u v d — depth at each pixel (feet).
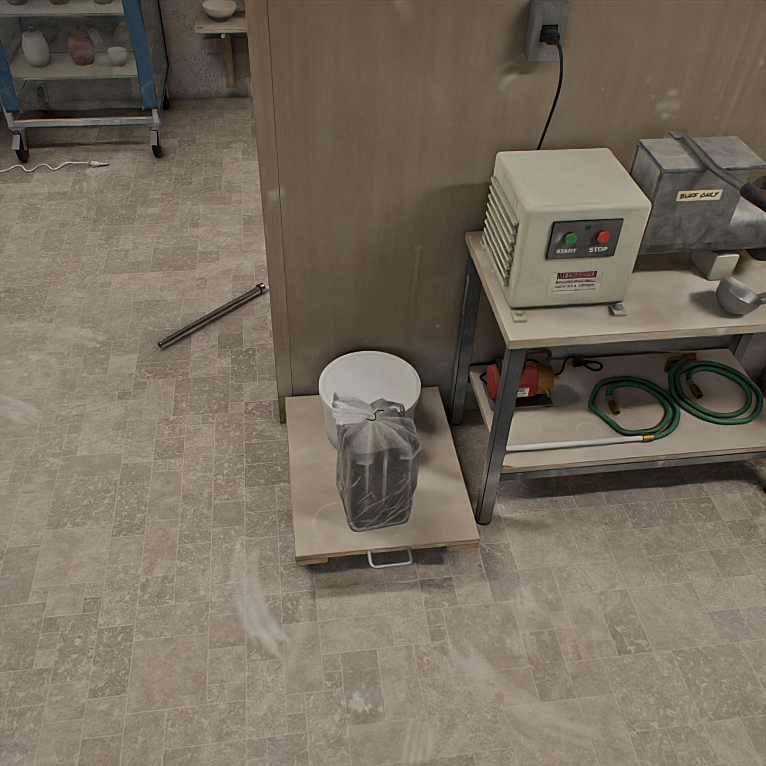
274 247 6.368
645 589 6.478
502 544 6.769
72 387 8.064
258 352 8.566
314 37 5.281
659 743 5.540
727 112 6.091
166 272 9.638
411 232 6.449
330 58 5.392
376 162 5.975
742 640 6.159
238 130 12.649
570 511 7.061
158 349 8.552
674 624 6.245
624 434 6.778
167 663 5.870
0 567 6.445
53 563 6.488
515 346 5.454
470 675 5.873
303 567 6.534
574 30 5.489
